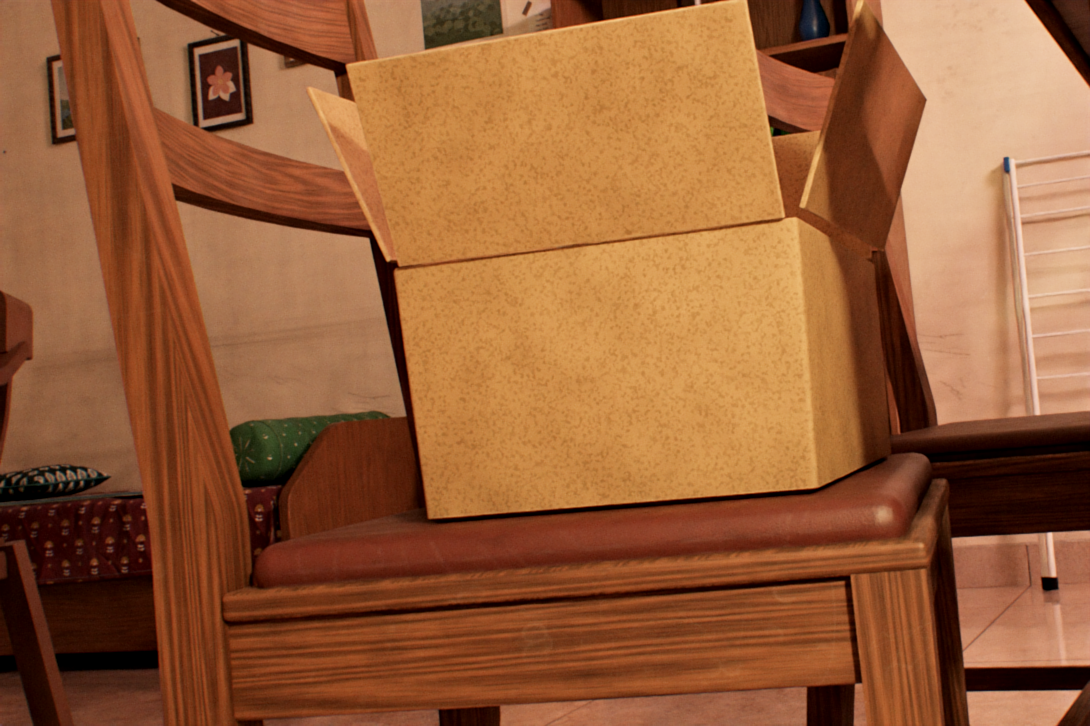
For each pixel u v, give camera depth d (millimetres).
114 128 767
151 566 3459
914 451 1280
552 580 707
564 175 752
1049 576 3383
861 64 776
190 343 767
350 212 1069
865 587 679
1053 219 3518
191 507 744
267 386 4360
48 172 4711
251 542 3360
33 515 3629
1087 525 1216
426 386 788
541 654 714
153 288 757
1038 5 799
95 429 4600
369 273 4240
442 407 785
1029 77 3552
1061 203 3513
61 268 4676
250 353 4387
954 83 3620
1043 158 3518
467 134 755
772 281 741
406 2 4226
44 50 4736
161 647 743
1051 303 3513
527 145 750
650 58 722
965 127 3606
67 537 3574
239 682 742
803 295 738
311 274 4315
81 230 4650
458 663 722
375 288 4230
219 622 738
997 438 1253
